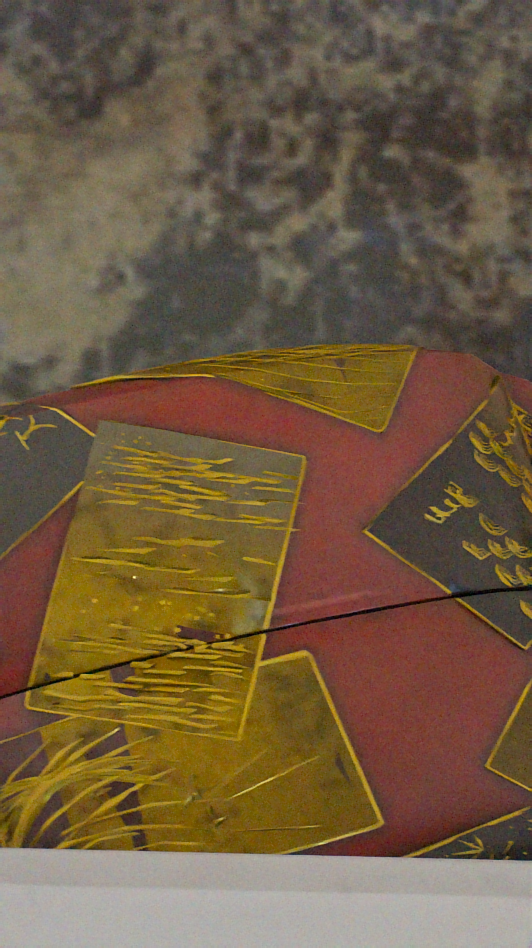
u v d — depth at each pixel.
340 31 0.203
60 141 0.197
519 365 0.192
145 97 0.199
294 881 0.116
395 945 0.111
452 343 0.193
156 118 0.199
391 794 0.154
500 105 0.201
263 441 0.162
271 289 0.194
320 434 0.163
